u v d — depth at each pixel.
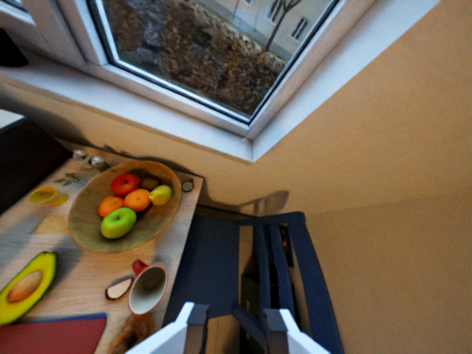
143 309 0.252
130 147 0.464
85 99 0.324
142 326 0.285
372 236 0.636
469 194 0.453
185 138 0.390
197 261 0.613
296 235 0.444
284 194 0.687
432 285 0.459
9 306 0.233
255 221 0.637
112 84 0.389
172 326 0.053
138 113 0.368
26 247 0.294
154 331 0.302
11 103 0.345
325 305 0.322
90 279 0.306
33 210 0.328
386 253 0.578
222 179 0.613
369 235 0.647
